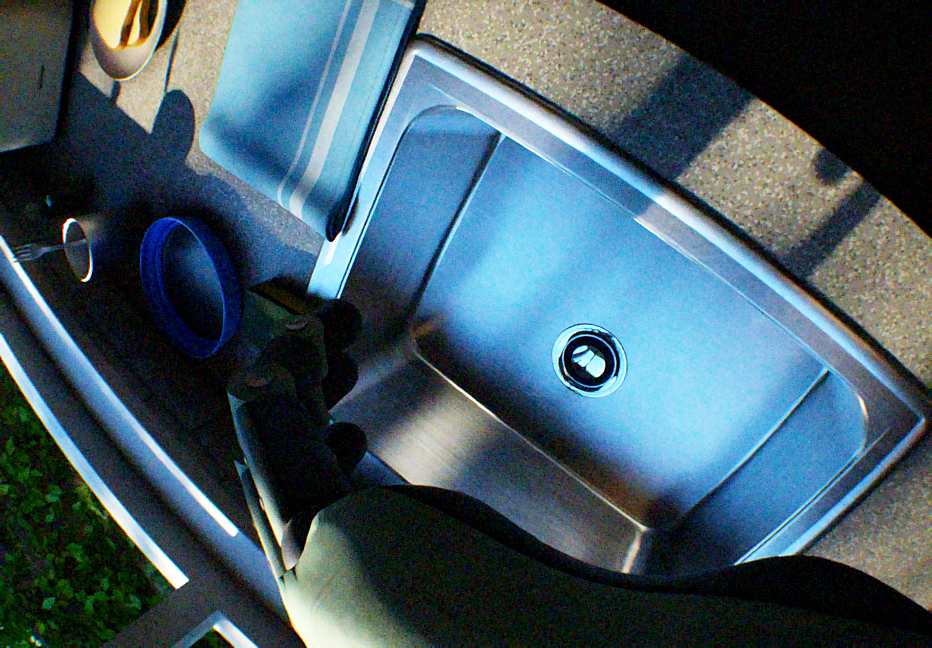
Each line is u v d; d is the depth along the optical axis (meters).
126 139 0.710
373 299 0.675
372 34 0.480
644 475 0.700
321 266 0.599
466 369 0.774
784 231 0.386
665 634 0.050
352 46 0.495
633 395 0.674
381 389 0.734
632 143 0.420
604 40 0.402
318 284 0.610
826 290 0.382
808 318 0.394
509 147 0.647
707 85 0.378
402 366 0.775
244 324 0.645
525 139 0.457
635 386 0.669
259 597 0.643
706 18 1.099
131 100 0.681
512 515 0.667
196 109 0.624
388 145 0.517
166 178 0.688
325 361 0.131
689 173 0.407
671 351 0.635
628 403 0.680
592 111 0.426
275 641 0.615
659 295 0.621
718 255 0.414
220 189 0.643
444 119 0.530
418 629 0.060
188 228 0.641
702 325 0.608
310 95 0.535
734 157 0.387
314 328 0.127
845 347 0.384
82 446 0.681
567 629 0.055
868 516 0.410
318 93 0.530
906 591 0.405
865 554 0.420
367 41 0.485
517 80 0.445
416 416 0.724
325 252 0.590
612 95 0.414
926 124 0.932
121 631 0.531
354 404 0.700
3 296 0.779
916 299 0.347
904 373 0.365
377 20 0.473
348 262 0.583
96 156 0.762
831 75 1.010
